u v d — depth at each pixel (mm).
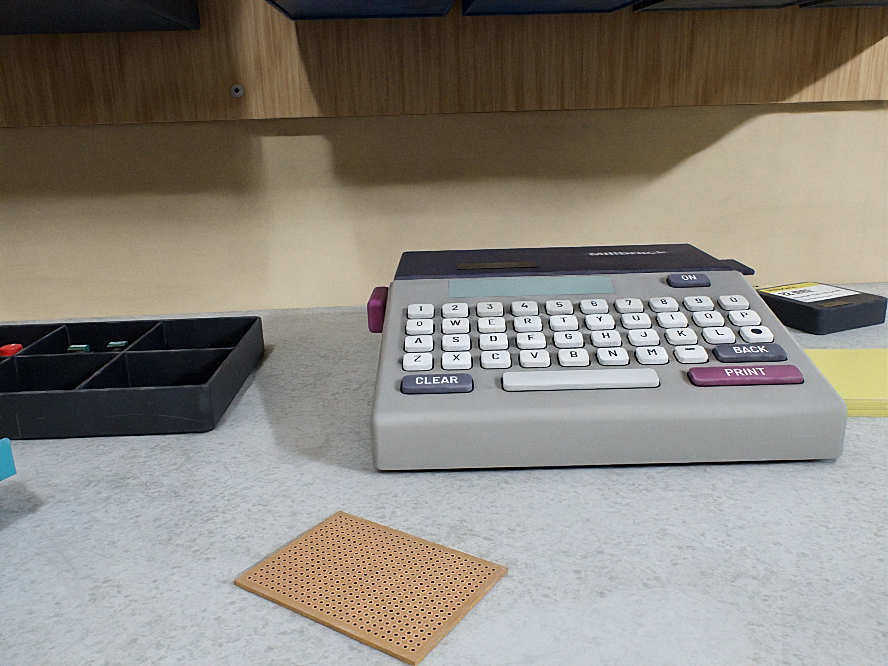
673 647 201
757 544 247
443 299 380
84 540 262
